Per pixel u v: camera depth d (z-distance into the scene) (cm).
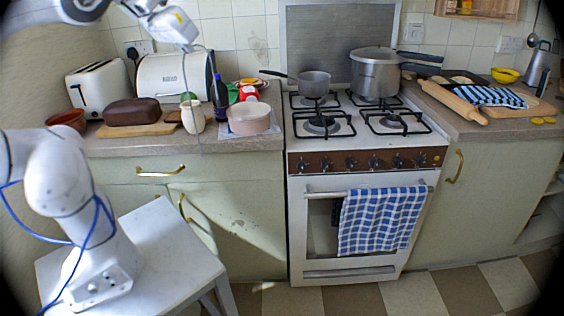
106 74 96.1
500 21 116.9
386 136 89.7
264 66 129.7
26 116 78.7
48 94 88.8
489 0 111.7
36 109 83.2
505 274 125.9
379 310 119.1
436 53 126.5
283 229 107.5
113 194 97.0
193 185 94.8
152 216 81.7
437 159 87.0
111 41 121.4
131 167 90.4
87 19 45.8
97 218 48.0
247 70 130.7
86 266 54.9
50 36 88.4
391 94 107.8
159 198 88.9
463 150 88.3
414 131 91.8
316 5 111.3
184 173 91.9
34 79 81.9
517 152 89.2
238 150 82.5
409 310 117.5
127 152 82.4
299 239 107.0
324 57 123.1
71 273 52.2
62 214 41.7
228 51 125.7
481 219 107.6
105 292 58.5
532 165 92.6
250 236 109.6
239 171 91.8
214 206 100.4
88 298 56.6
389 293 126.0
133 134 86.2
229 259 117.7
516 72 117.5
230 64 129.0
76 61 103.8
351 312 119.5
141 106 86.1
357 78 109.0
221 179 93.5
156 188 95.4
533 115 87.3
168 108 106.3
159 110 92.3
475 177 94.9
